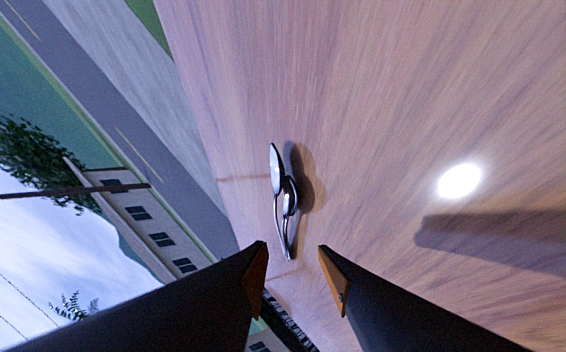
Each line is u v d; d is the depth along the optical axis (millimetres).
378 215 109
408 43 60
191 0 107
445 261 98
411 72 64
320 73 84
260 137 139
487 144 62
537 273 74
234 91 129
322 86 87
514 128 56
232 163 196
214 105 155
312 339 500
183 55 143
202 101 164
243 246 393
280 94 105
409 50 61
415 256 109
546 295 76
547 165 56
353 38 69
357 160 97
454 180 74
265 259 79
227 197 273
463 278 96
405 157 81
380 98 74
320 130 101
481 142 62
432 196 83
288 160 133
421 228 96
